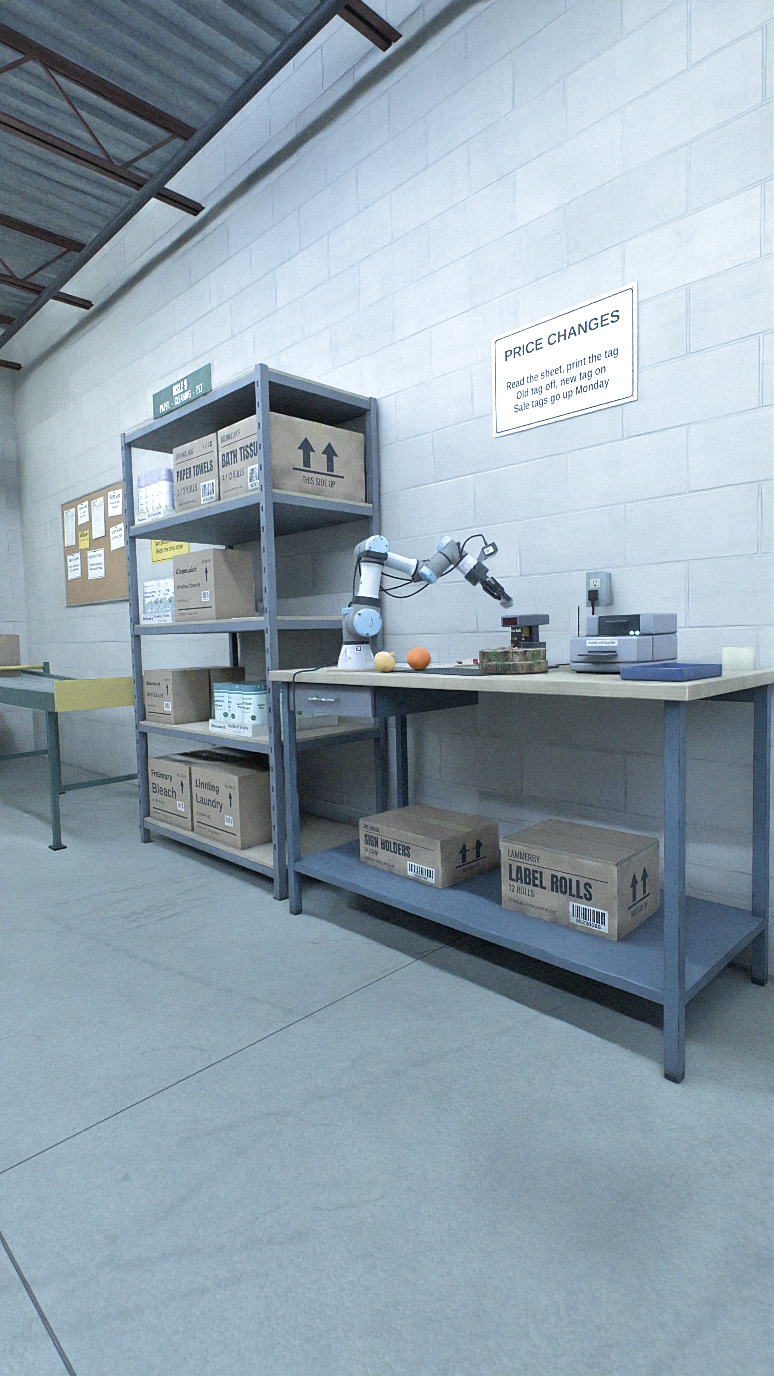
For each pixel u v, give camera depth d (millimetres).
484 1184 1287
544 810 2541
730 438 2010
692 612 2118
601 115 2218
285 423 2696
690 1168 1313
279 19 3178
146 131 3856
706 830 2132
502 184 2493
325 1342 1007
